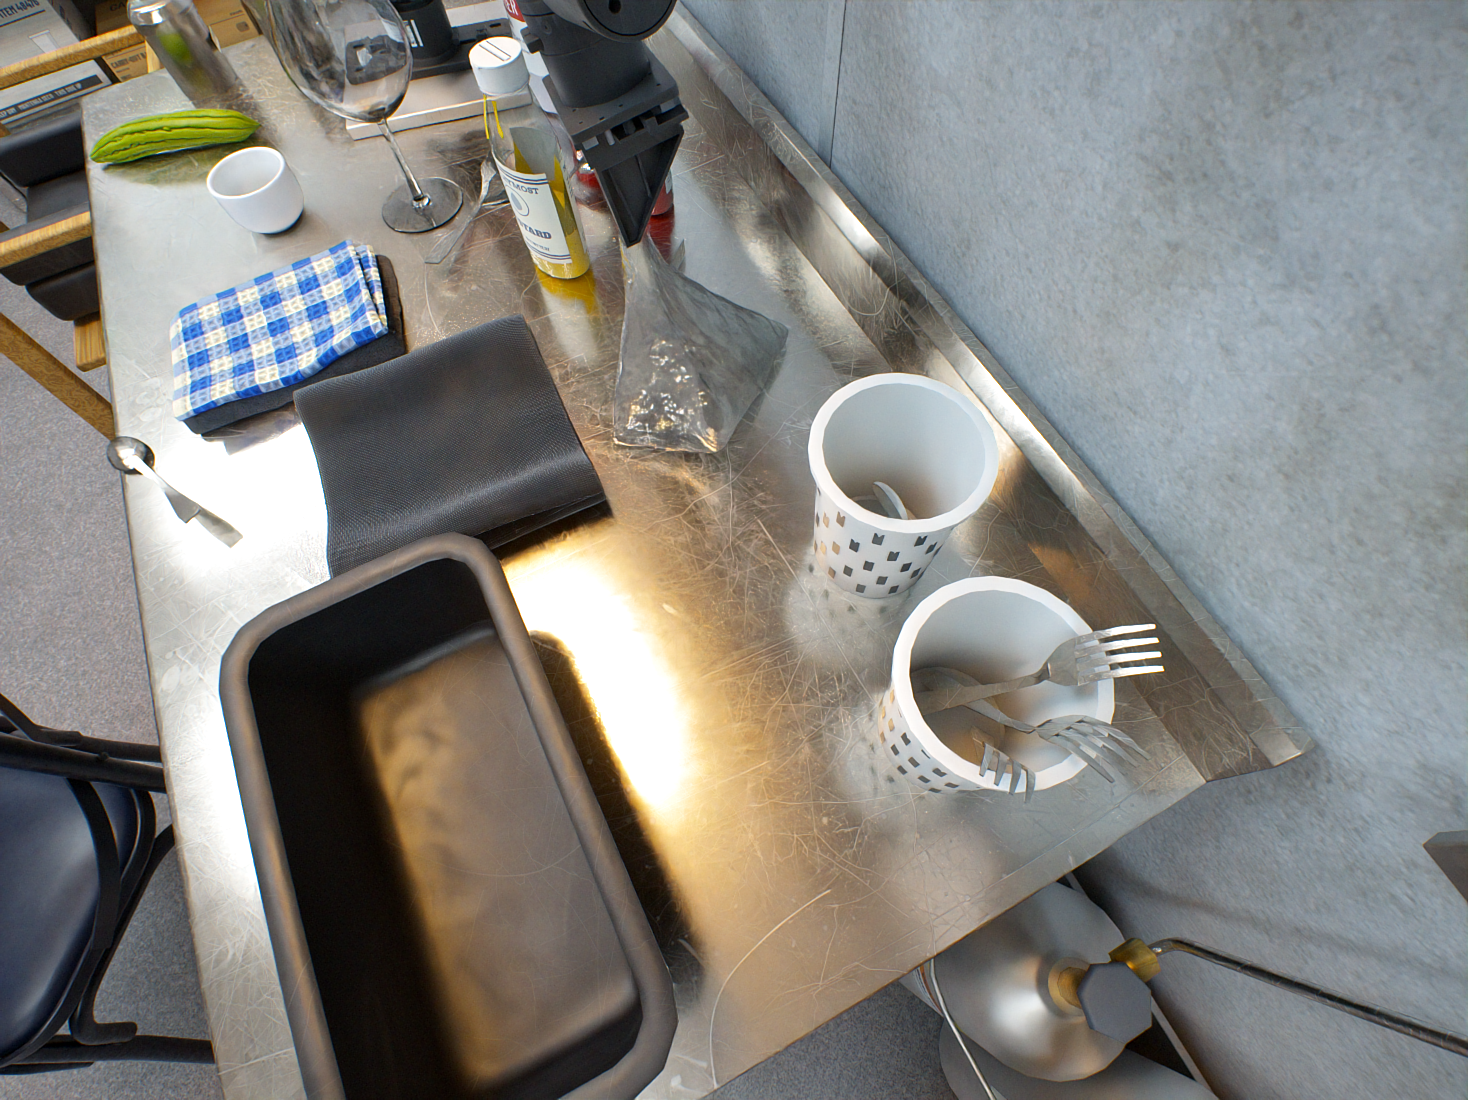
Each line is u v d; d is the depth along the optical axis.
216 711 0.490
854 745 0.471
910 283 0.537
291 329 0.606
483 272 0.661
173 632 0.516
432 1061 0.384
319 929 0.354
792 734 0.475
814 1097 1.091
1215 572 0.429
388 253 0.676
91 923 0.821
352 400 0.565
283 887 0.350
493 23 0.794
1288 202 0.297
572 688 0.492
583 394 0.598
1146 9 0.314
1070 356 0.462
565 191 0.577
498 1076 0.393
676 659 0.499
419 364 0.573
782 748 0.471
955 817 0.450
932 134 0.487
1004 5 0.384
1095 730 0.322
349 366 0.597
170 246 0.691
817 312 0.630
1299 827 0.454
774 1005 0.409
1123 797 0.452
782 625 0.508
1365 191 0.268
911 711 0.346
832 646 0.500
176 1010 1.155
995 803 0.453
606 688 0.491
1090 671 0.357
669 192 0.673
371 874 0.419
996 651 0.436
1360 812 0.402
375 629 0.456
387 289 0.645
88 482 1.609
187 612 0.523
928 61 0.458
